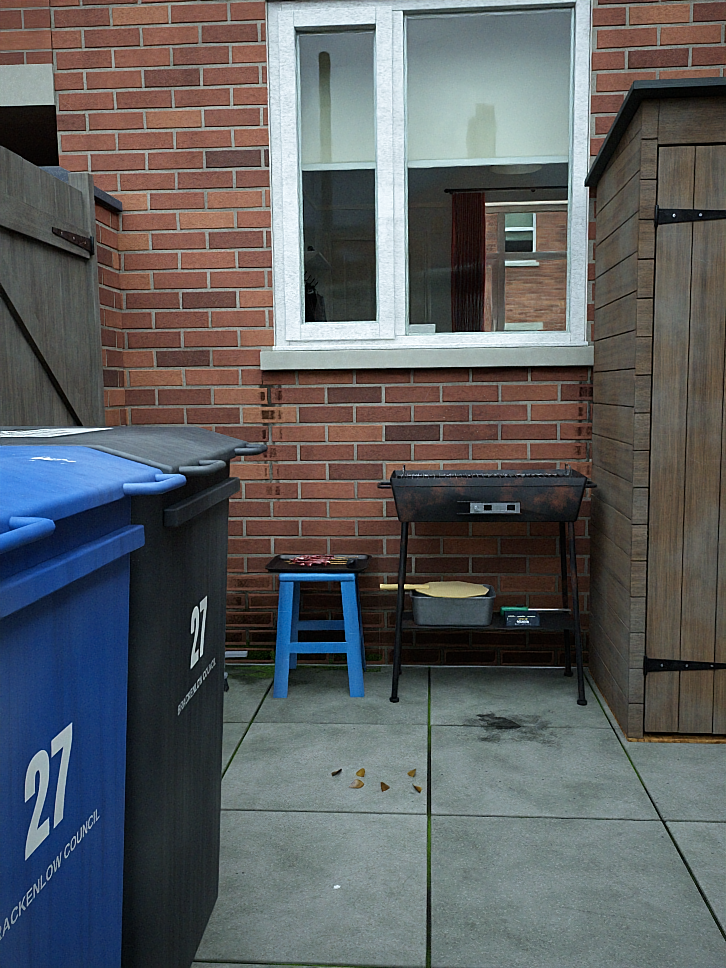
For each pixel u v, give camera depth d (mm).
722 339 2541
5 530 788
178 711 1486
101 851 1148
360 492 3392
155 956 1435
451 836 2147
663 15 3119
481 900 1880
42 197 2589
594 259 3231
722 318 2535
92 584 1076
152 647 1347
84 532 1045
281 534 3432
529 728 2816
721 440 2580
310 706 3032
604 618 3048
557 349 3234
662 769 2506
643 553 2628
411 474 3272
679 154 2492
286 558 3360
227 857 2063
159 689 1372
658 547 2623
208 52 3244
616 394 2834
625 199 2697
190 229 3325
